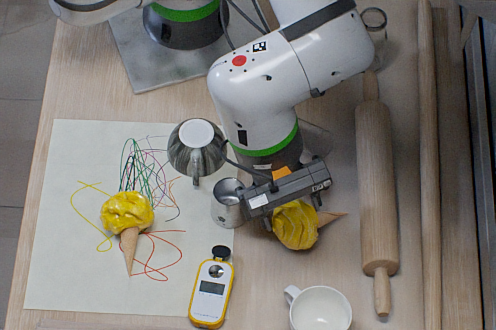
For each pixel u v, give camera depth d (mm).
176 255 1845
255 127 1592
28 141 2995
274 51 1561
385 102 2012
